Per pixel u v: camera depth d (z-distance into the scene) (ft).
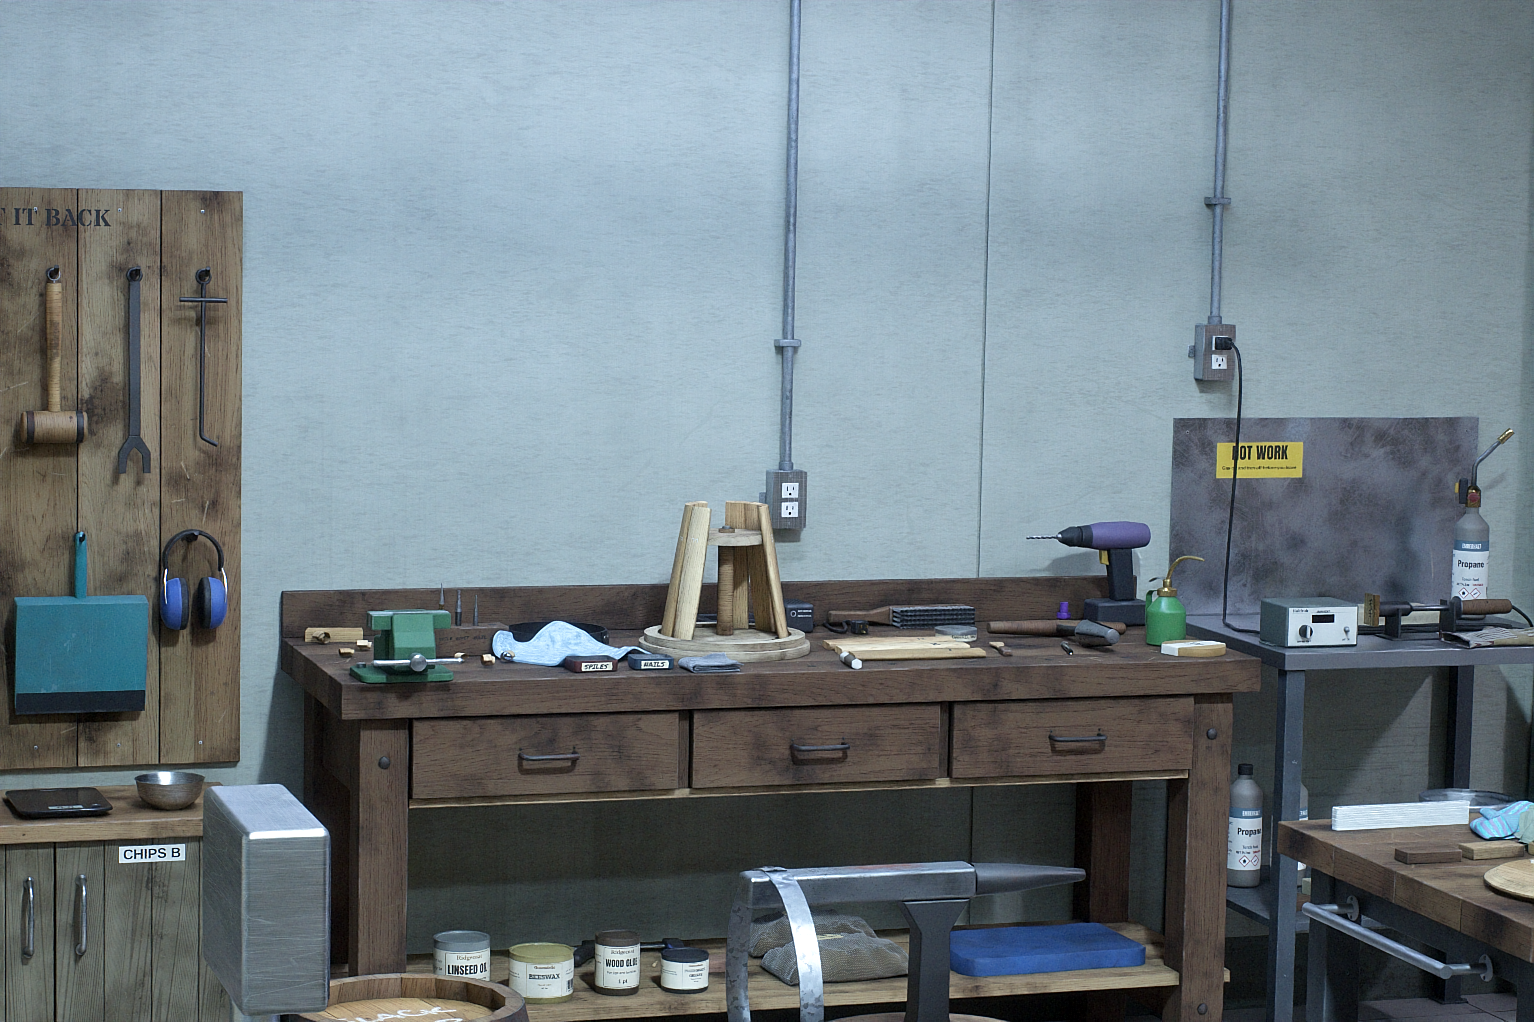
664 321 22.573
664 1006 21.068
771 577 21.601
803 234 22.811
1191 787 21.980
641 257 22.480
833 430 23.016
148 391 21.499
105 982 20.722
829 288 22.906
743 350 22.763
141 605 21.387
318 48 21.684
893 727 21.229
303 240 21.778
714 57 22.497
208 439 21.510
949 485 23.316
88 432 21.409
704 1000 21.157
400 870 20.411
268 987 9.534
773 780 21.018
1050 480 23.544
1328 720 24.398
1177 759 21.856
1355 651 22.346
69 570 21.459
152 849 20.727
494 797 20.549
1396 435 24.292
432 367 22.121
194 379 21.580
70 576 21.464
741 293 22.718
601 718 20.635
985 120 23.130
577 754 20.492
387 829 20.360
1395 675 24.529
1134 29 23.400
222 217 21.532
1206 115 23.630
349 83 21.768
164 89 21.412
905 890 15.599
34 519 21.359
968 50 23.041
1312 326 24.045
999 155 23.187
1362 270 24.122
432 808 22.418
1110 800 23.477
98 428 21.425
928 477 23.263
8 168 21.165
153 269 21.432
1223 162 23.593
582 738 20.611
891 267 23.027
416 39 21.873
